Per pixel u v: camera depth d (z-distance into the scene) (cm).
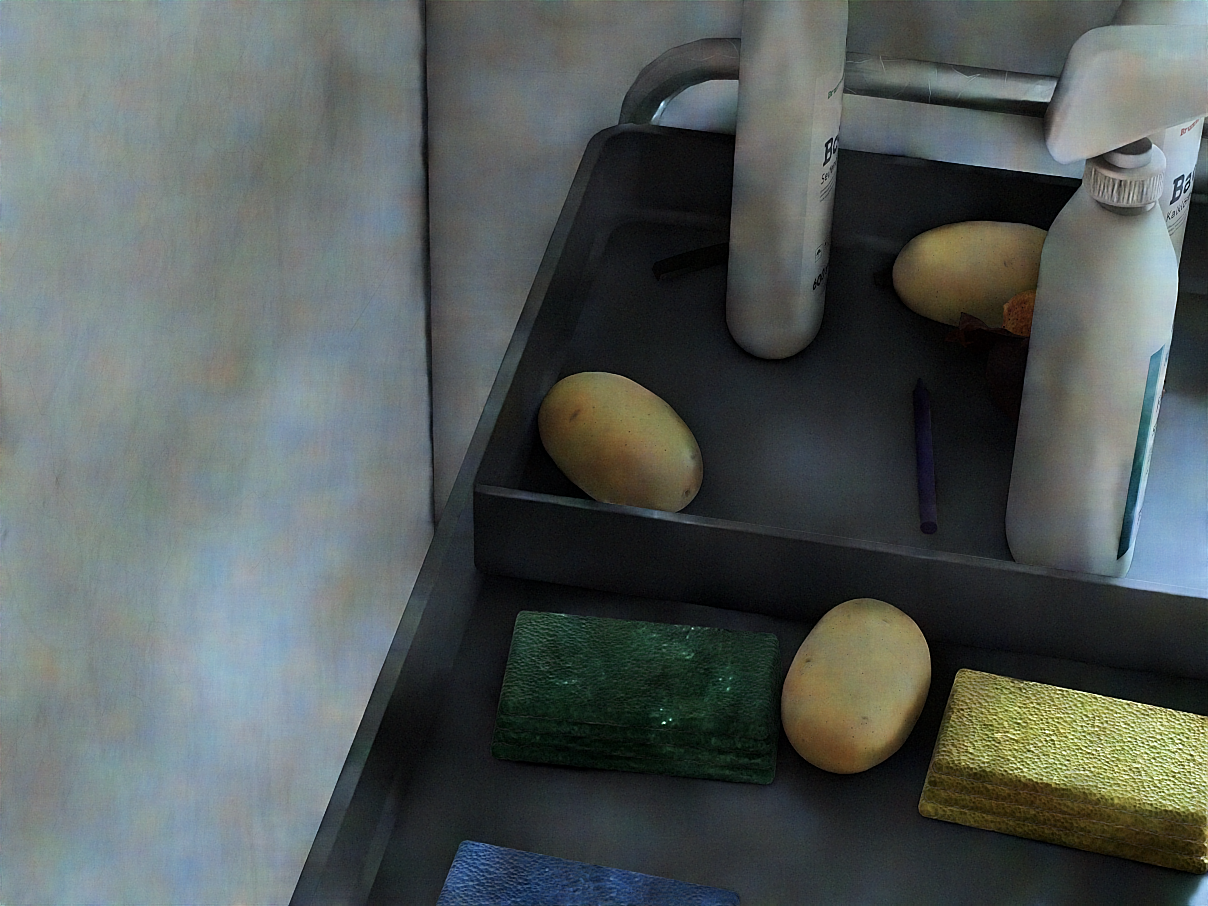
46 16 98.2
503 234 167.6
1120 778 120.4
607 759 124.0
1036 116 150.3
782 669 129.6
